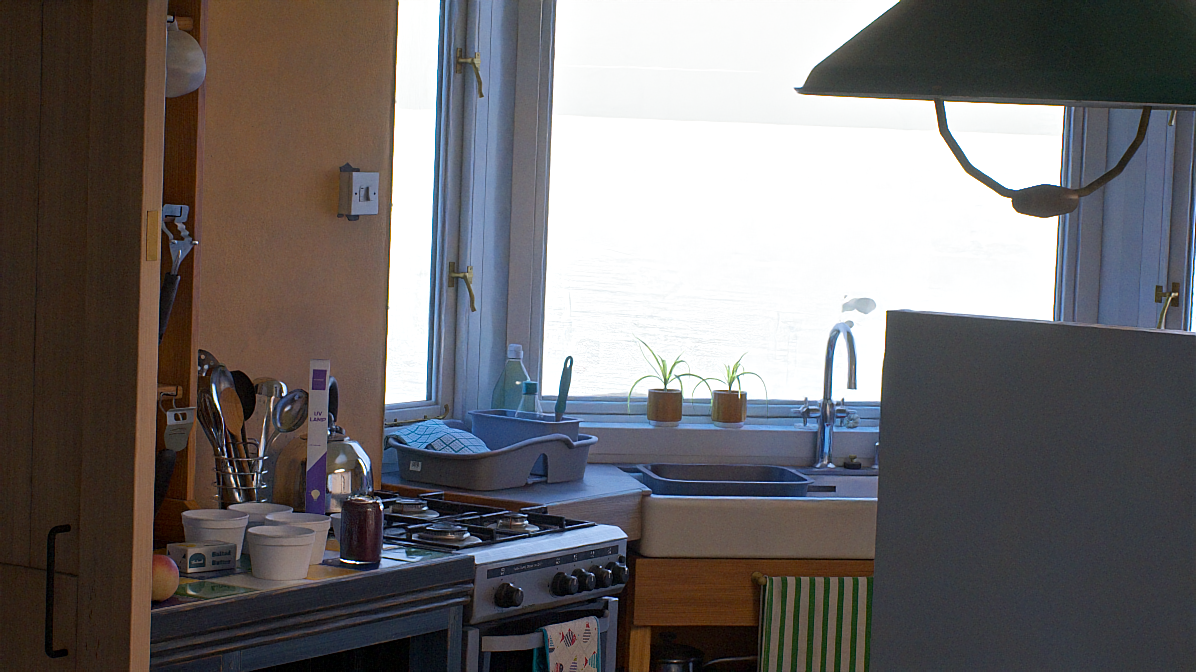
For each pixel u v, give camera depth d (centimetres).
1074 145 669.3
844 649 605.9
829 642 605.5
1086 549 339.9
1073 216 670.7
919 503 351.7
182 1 511.8
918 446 351.4
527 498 580.0
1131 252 667.2
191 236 513.1
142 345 402.3
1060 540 341.6
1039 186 167.1
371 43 577.4
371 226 582.1
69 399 411.0
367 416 585.6
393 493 586.0
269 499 561.7
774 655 603.2
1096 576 339.3
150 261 402.4
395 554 513.2
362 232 579.8
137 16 399.1
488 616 520.4
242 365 552.2
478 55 627.8
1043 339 341.7
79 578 409.9
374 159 581.1
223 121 542.3
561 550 538.1
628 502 596.4
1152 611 335.7
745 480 638.7
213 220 541.8
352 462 543.4
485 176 634.2
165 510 518.0
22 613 416.5
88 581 409.0
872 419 665.1
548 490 593.4
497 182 638.0
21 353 415.9
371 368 585.5
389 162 585.6
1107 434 337.8
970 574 348.3
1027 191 165.6
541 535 547.5
